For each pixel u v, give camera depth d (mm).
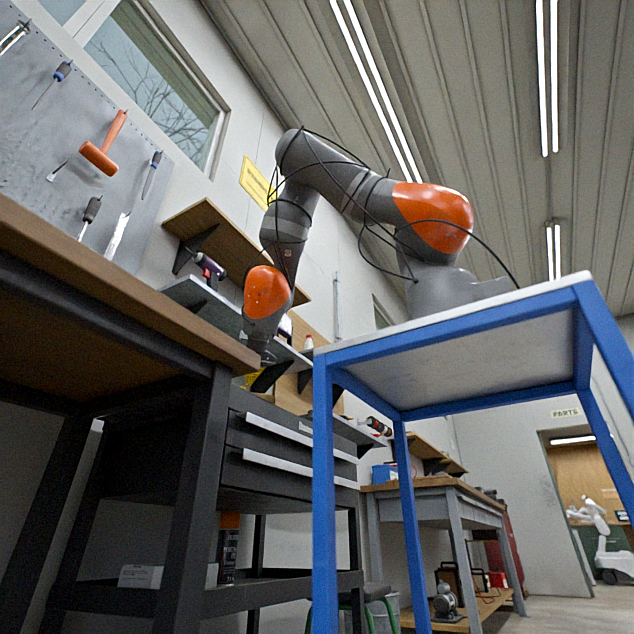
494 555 4601
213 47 2336
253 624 1268
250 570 1364
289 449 1031
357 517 1276
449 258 892
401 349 605
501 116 3024
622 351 434
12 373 796
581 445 8286
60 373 798
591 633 2715
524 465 5400
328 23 2411
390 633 1622
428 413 916
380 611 1648
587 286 488
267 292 984
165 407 897
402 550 2794
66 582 835
